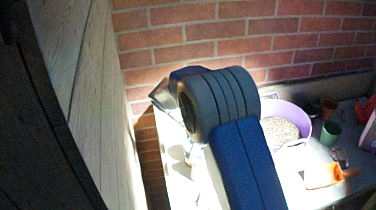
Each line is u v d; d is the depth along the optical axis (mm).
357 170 954
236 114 359
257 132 359
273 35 1008
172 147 1145
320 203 904
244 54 1044
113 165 470
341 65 1176
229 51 1024
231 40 993
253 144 353
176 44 966
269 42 1026
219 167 346
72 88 284
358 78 1212
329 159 1047
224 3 892
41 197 310
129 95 1072
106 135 453
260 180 341
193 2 872
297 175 1007
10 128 231
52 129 248
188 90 360
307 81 1172
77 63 319
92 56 423
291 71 1143
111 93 610
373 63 1210
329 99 1207
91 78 392
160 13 878
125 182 591
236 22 947
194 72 460
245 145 351
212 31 956
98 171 338
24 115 225
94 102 391
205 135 358
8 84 201
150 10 864
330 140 1062
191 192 987
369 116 1118
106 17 702
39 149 256
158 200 1614
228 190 338
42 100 219
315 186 905
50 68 210
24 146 249
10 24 160
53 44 224
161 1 851
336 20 1003
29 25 175
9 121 226
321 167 979
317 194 934
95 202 333
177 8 877
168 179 1011
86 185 306
